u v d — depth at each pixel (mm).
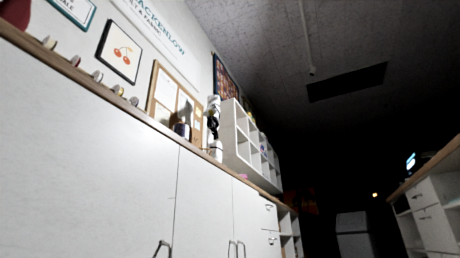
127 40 1294
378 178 8948
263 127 4331
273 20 2418
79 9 1030
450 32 2594
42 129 389
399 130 4990
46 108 402
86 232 420
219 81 2530
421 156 3126
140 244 530
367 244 2222
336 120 4481
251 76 3228
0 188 319
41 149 381
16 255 318
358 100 3858
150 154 631
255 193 1447
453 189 1178
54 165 394
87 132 468
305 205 3808
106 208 470
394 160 6929
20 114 362
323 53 2866
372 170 7859
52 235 367
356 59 2975
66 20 974
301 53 2860
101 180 474
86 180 443
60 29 940
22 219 335
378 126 4778
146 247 545
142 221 552
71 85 456
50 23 904
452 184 1188
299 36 2618
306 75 3240
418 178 1324
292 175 6694
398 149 6072
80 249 403
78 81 469
